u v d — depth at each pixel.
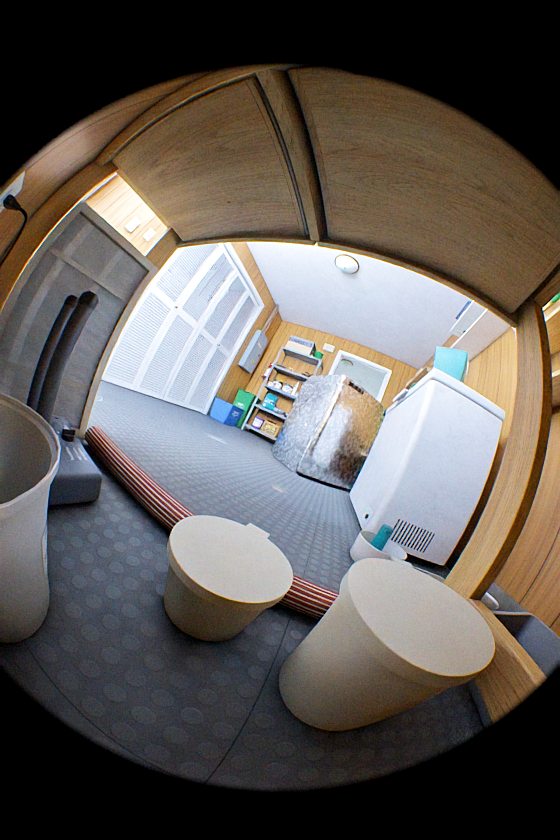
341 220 0.296
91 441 0.450
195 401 2.907
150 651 0.115
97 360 0.469
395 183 0.149
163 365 2.097
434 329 2.108
